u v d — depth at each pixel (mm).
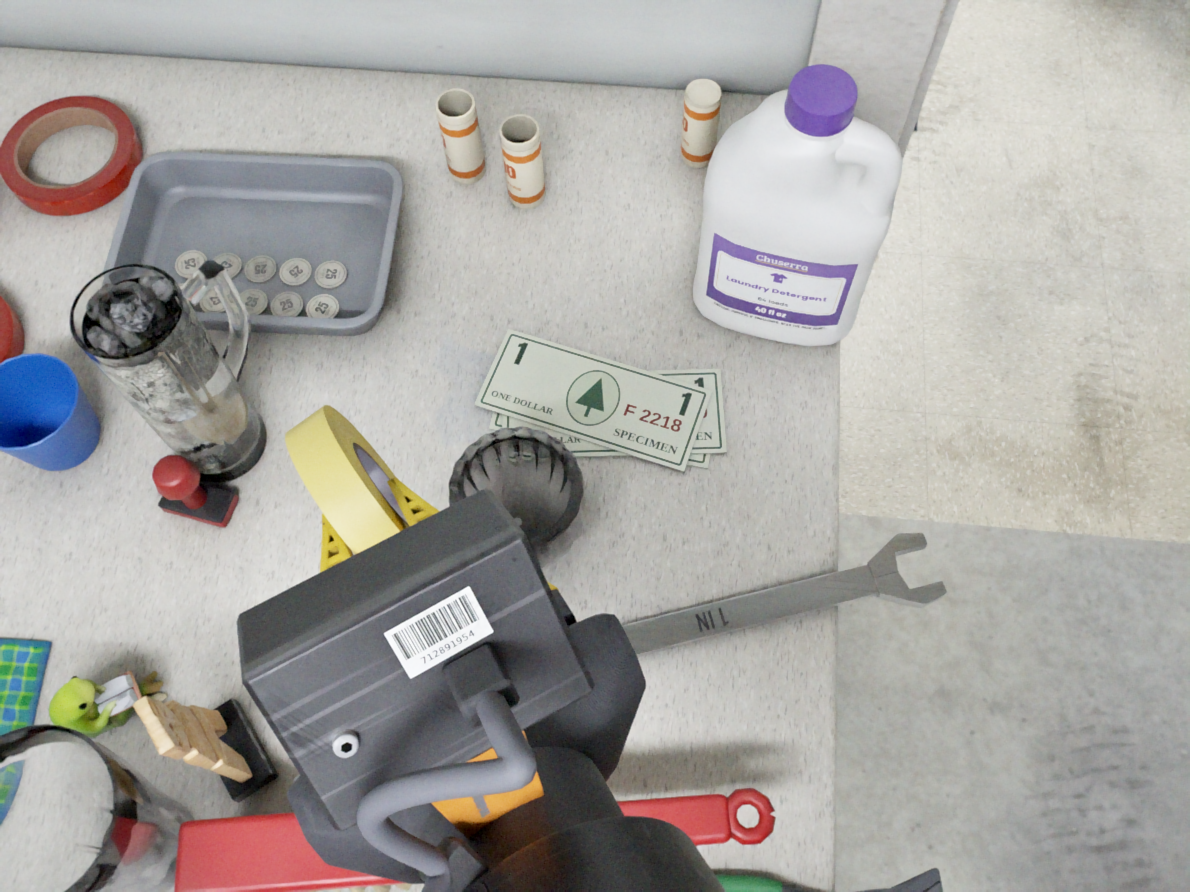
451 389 795
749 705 695
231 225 855
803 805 669
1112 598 1641
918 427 1766
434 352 808
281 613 247
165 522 757
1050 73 2068
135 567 743
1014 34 2110
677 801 606
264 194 865
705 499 755
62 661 717
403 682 239
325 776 240
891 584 718
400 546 254
